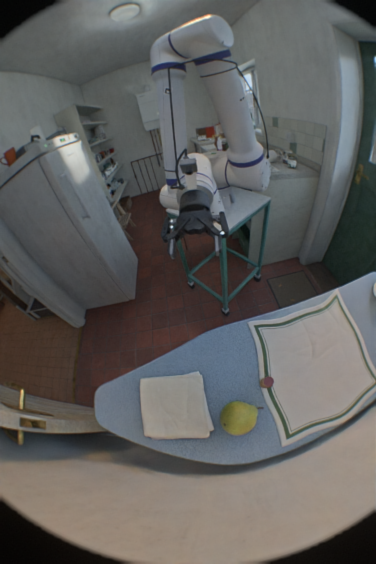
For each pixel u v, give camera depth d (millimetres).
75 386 1075
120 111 2107
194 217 377
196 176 360
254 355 352
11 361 1216
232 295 1247
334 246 1288
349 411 201
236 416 226
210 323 1341
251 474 183
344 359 285
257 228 1287
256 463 230
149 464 301
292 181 1012
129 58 1216
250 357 351
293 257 1630
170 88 325
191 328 1338
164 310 1487
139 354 1245
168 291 1618
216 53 227
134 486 161
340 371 270
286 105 929
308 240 1359
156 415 282
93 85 1574
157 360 380
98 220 1147
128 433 262
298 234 1400
